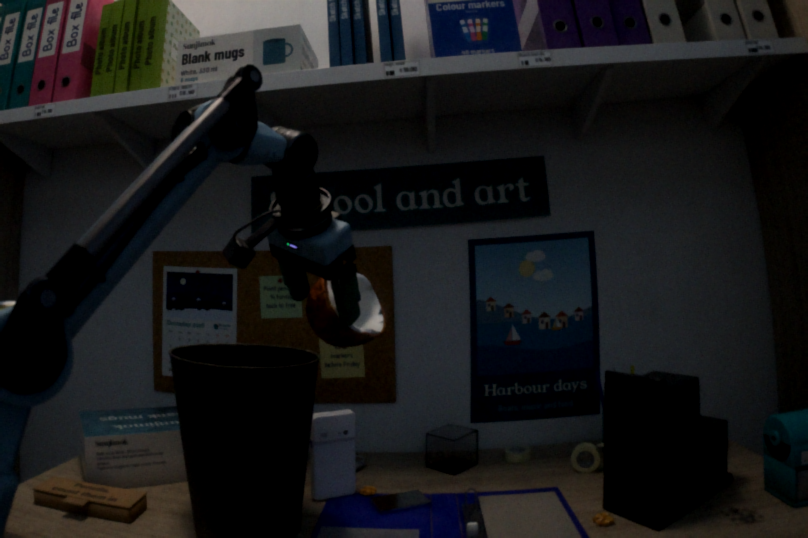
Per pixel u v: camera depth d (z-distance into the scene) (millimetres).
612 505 597
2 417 283
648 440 568
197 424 638
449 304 1058
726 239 944
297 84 939
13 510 644
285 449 621
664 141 1032
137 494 708
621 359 940
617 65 861
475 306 1043
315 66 1125
